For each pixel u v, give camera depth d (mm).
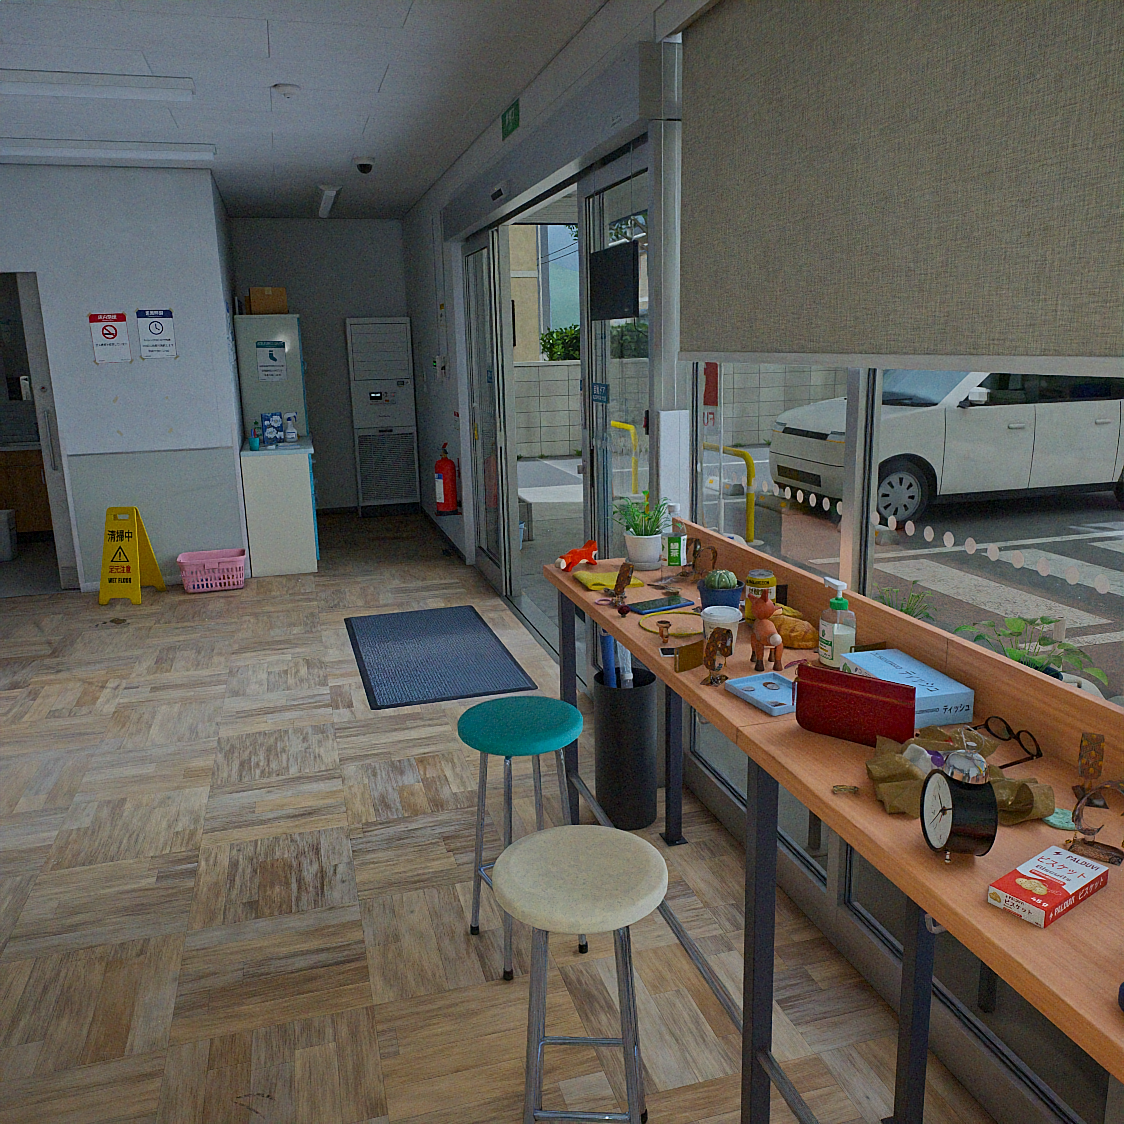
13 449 7660
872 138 1946
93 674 4650
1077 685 3805
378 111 4581
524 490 10013
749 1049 1716
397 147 5433
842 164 2054
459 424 6523
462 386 6467
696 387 3064
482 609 5610
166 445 6191
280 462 6422
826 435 7600
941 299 1783
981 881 1123
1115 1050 866
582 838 1771
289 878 2828
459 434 6556
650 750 3025
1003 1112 1876
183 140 5121
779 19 2258
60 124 4699
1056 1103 1783
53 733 3945
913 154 1827
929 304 1817
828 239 2127
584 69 3415
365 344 8360
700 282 2787
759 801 1600
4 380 7929
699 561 2667
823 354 2175
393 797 3315
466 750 3681
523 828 3083
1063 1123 1746
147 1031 2210
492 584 6168
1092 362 1456
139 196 5857
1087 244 1454
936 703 1554
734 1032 2160
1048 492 7835
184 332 6083
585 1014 2229
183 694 4352
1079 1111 1923
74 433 6029
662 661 1909
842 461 7388
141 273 5947
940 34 1731
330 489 8838
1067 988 938
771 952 1673
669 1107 1955
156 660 4836
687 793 3292
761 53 2351
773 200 2347
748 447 13367
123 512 5926
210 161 5714
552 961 2421
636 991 2303
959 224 1719
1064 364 1508
